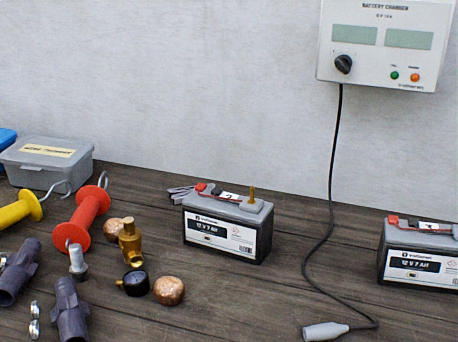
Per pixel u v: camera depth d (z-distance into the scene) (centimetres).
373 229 104.1
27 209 102.3
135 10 107.5
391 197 108.6
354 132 104.7
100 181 109.7
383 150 104.5
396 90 98.4
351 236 102.0
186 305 85.6
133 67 113.8
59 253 96.9
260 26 100.9
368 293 88.3
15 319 82.7
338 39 88.3
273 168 114.3
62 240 94.7
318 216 107.8
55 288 84.5
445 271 86.1
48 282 90.1
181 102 114.0
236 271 92.9
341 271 93.1
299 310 84.8
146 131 120.3
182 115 115.4
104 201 105.3
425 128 99.9
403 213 109.0
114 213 108.3
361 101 101.4
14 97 127.9
